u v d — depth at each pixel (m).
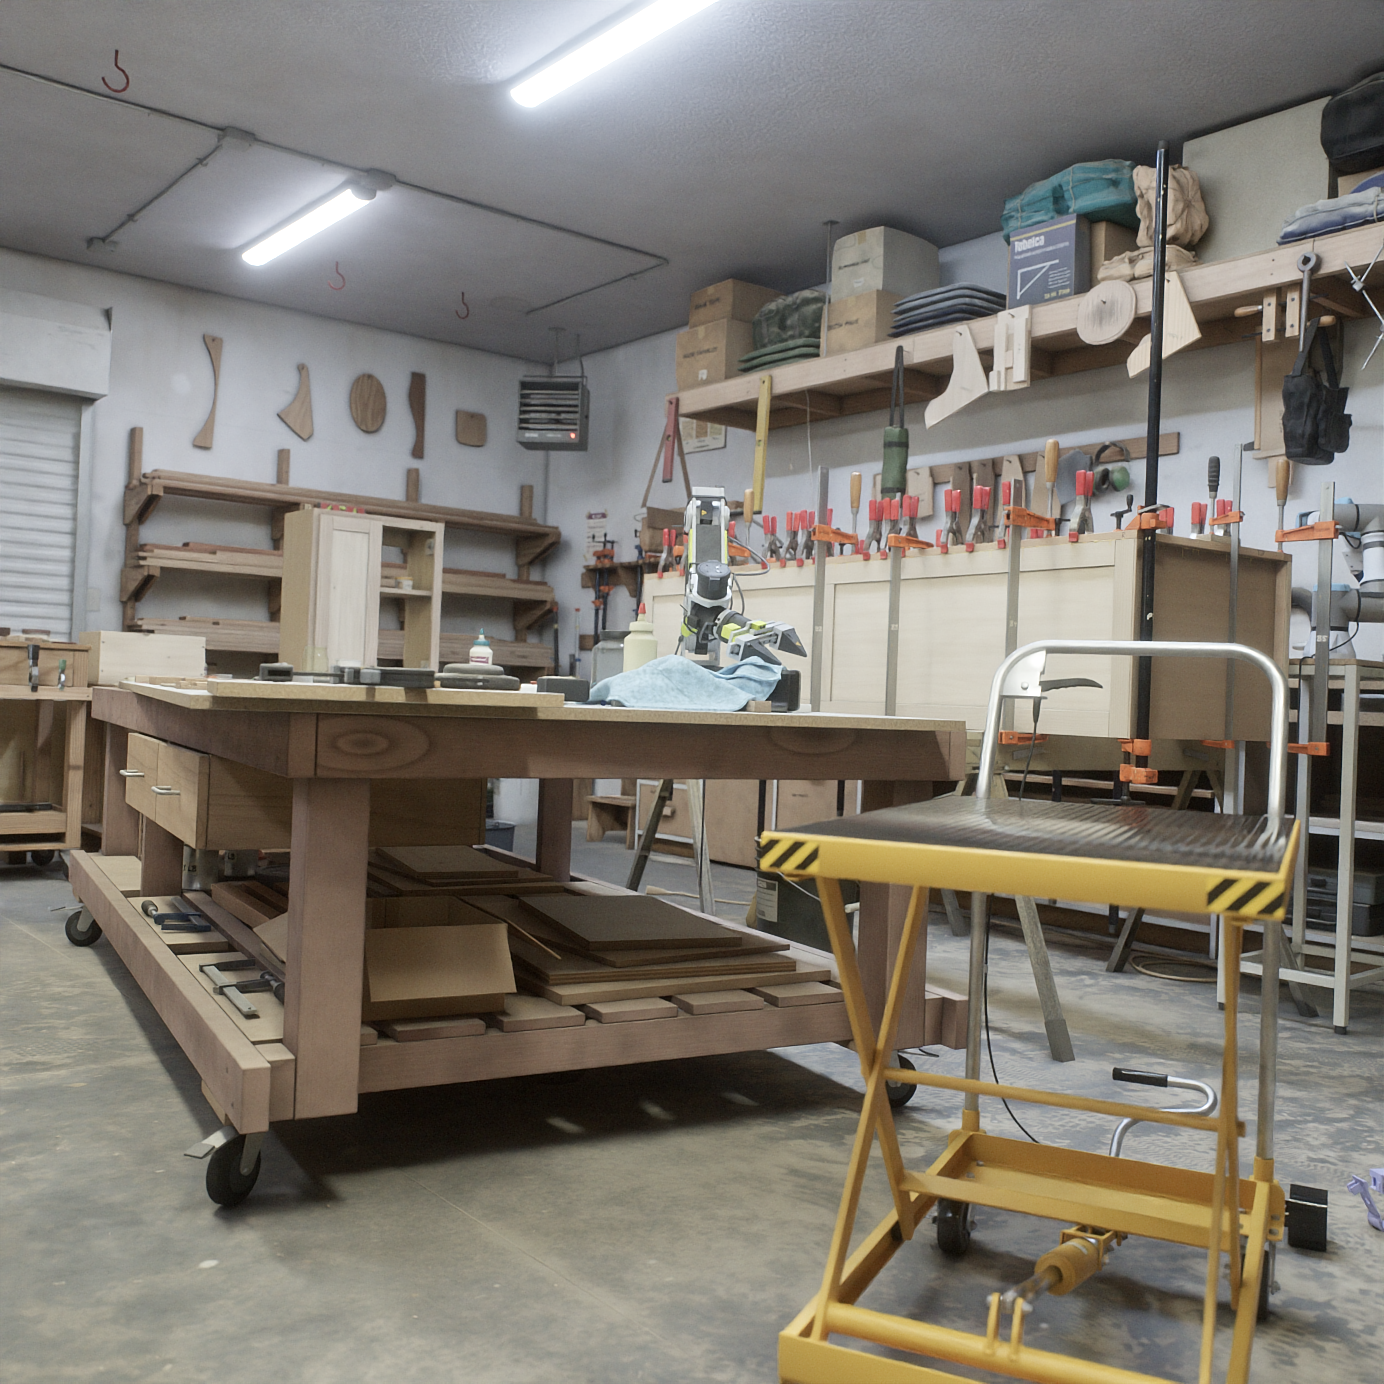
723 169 5.342
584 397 7.761
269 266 6.830
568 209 5.854
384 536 6.206
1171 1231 1.471
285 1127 2.329
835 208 5.718
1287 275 4.255
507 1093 2.575
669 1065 2.813
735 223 5.946
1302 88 4.464
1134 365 4.621
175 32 4.383
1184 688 3.193
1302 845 3.838
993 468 5.869
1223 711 3.281
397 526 5.940
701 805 4.257
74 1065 2.646
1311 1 3.921
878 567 3.724
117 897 3.160
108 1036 2.867
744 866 6.177
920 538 6.203
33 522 6.765
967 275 6.047
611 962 2.395
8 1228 1.864
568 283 6.918
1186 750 3.634
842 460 6.612
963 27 4.150
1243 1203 1.820
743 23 4.179
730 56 4.398
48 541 6.797
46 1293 1.674
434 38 4.354
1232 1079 1.280
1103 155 5.065
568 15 4.172
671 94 4.693
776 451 6.986
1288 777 4.467
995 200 5.557
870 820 1.467
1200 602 3.224
